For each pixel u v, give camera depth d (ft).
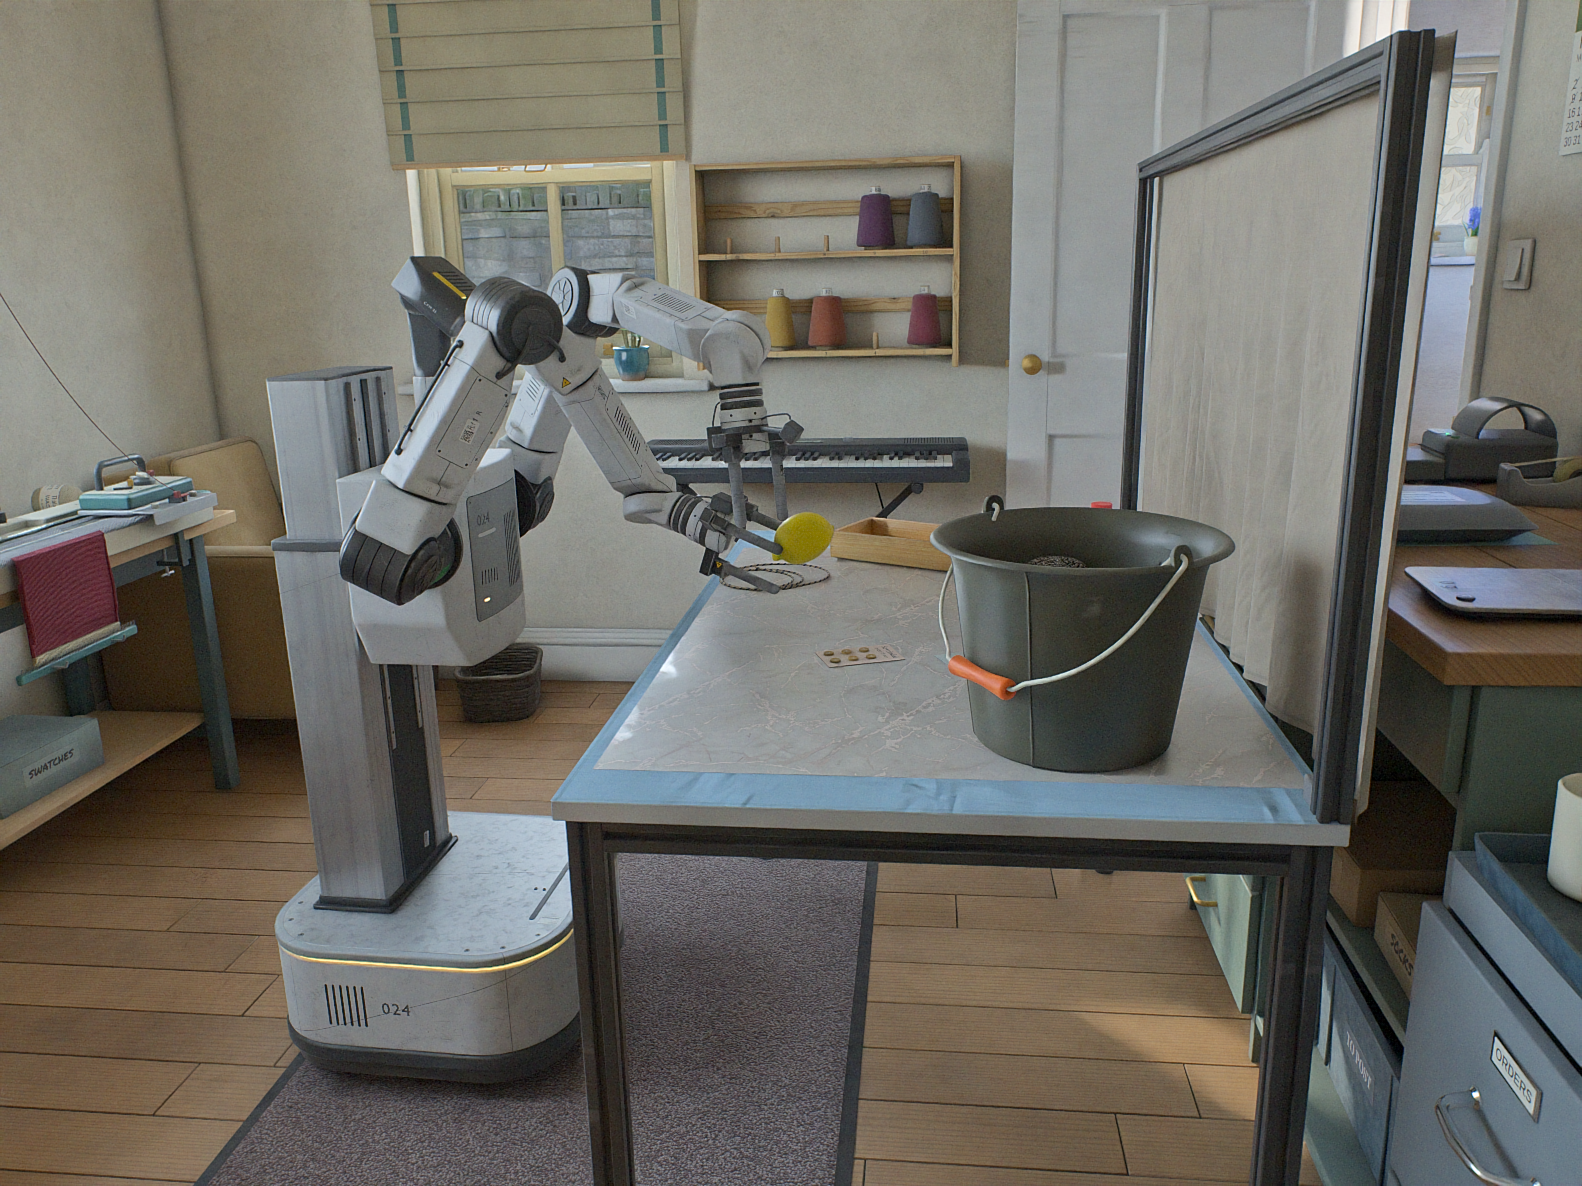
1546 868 3.626
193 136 11.663
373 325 11.950
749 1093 6.210
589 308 6.268
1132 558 4.656
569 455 12.072
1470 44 15.994
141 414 11.179
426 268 5.712
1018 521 4.749
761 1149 5.814
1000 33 10.628
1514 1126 3.213
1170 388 7.064
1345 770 3.710
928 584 6.701
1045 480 10.996
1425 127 3.226
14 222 9.611
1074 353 10.700
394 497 5.247
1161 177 7.285
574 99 11.108
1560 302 6.646
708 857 8.728
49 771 8.536
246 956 7.615
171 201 11.601
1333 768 3.711
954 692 4.996
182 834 9.324
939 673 5.233
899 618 6.066
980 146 10.889
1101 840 3.899
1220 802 3.931
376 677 6.240
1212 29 9.879
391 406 6.392
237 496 11.080
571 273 6.293
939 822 3.914
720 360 5.526
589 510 12.198
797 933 7.694
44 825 9.536
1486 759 3.823
